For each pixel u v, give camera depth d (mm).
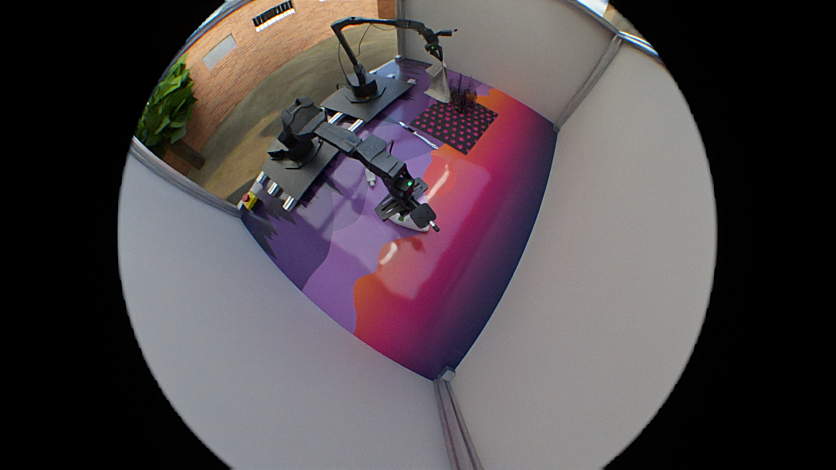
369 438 167
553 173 668
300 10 1401
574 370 159
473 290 592
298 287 580
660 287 76
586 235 314
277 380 178
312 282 587
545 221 566
